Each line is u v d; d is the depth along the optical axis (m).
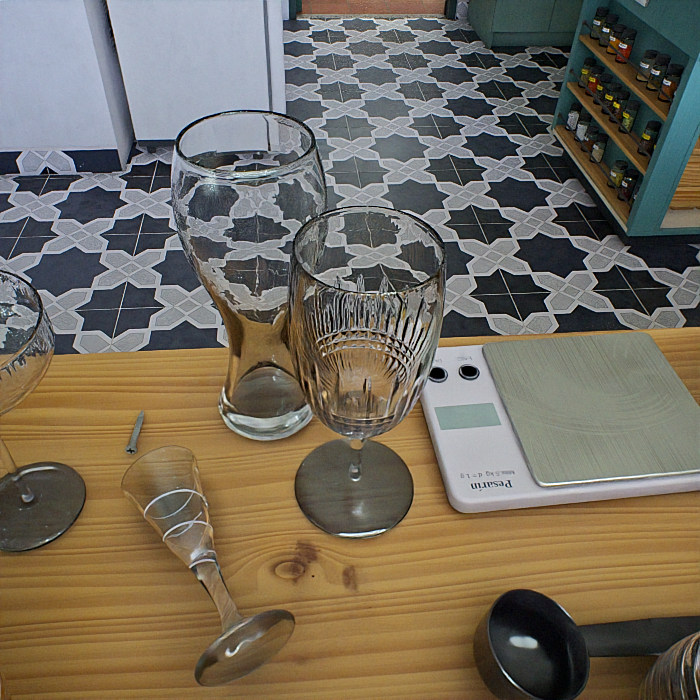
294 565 0.409
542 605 0.364
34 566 0.405
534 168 2.677
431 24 4.009
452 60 3.564
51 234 2.241
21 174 2.528
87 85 2.325
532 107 3.128
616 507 0.447
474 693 0.357
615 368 0.513
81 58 2.259
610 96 2.300
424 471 0.465
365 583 0.401
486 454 0.454
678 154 1.960
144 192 2.461
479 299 2.037
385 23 4.001
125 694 0.352
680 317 1.997
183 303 1.987
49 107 2.366
